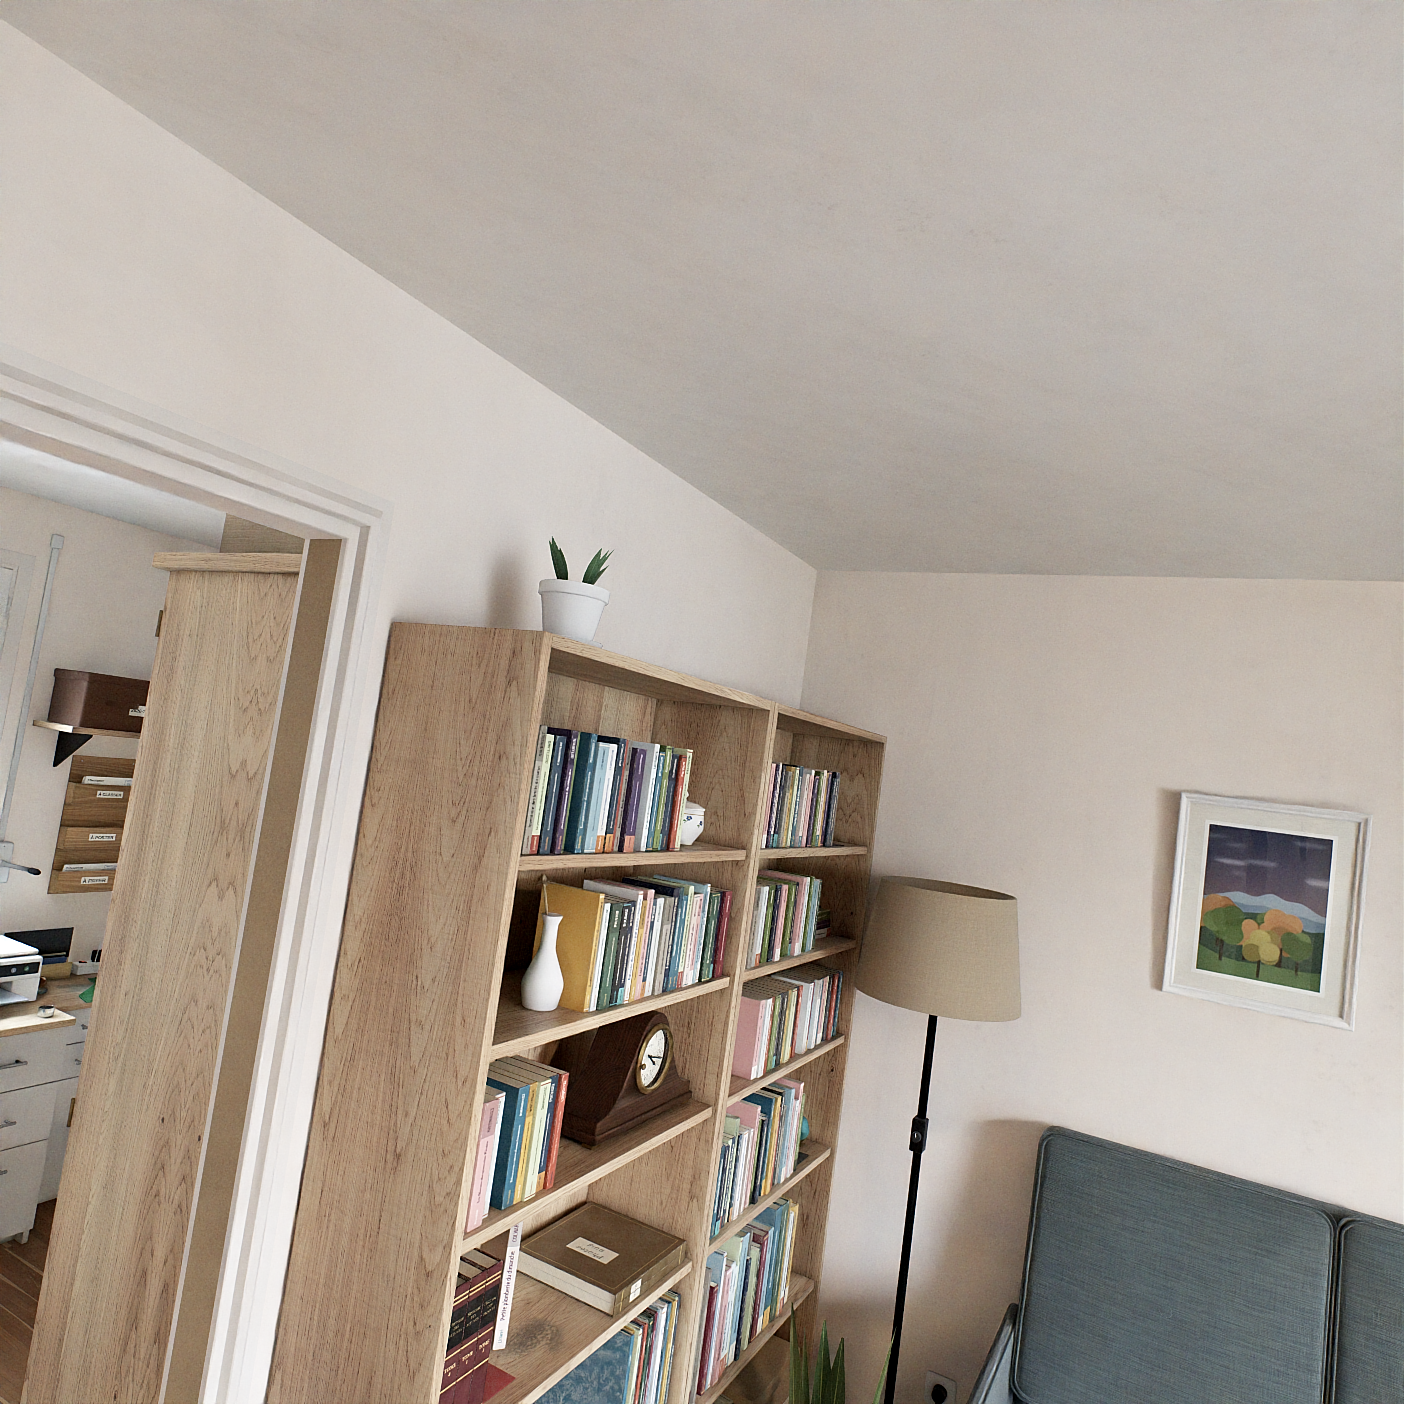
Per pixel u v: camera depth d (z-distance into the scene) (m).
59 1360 1.602
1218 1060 2.281
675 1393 1.903
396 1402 1.269
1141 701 2.464
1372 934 2.172
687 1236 1.935
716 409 1.743
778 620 2.729
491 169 1.102
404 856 1.390
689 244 1.204
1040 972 2.494
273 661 1.575
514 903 1.758
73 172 1.030
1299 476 1.686
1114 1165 2.252
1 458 2.934
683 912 1.796
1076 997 2.446
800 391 1.611
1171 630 2.452
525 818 1.318
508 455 1.674
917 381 1.511
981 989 2.213
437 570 1.548
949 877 2.636
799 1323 2.601
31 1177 3.063
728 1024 1.953
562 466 1.808
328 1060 1.408
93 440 1.058
